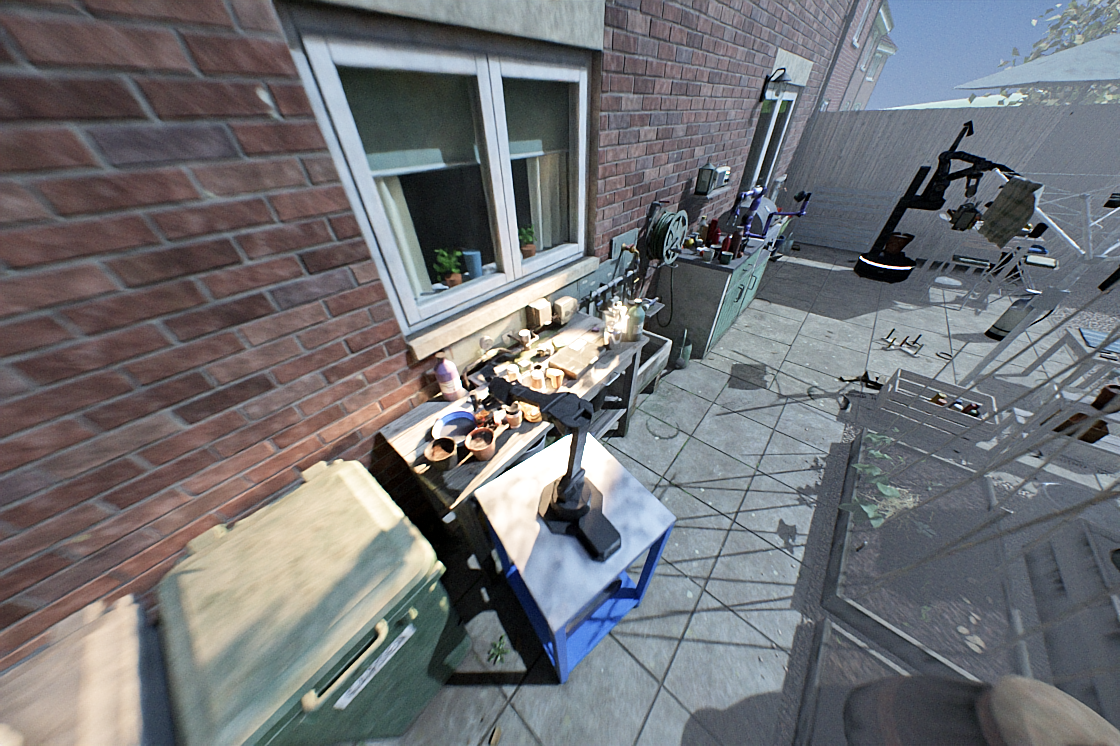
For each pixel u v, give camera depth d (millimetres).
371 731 994
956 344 3151
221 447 971
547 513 1007
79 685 643
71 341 698
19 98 557
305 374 1070
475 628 1484
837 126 4843
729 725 1232
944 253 4769
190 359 845
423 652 1047
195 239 773
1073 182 3841
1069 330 2504
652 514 1005
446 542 1788
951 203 4507
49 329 670
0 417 667
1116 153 3594
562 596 839
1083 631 1291
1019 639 1157
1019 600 1512
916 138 4433
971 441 2095
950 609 1396
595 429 2022
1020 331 2227
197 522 1000
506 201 1448
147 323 769
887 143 4611
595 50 1468
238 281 857
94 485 805
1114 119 3510
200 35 667
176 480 923
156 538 940
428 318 1397
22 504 732
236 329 894
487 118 1235
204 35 671
